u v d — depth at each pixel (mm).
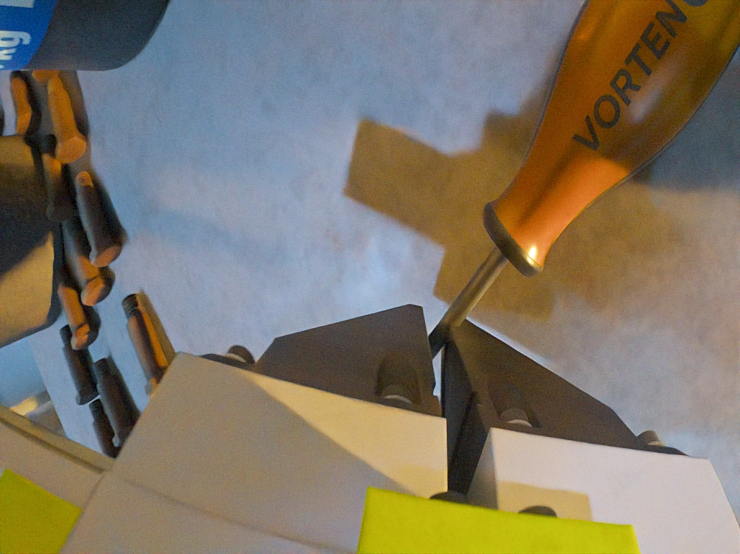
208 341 185
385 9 125
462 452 79
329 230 148
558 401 78
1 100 246
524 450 58
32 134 221
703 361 105
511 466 56
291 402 59
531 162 95
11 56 122
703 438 108
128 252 200
